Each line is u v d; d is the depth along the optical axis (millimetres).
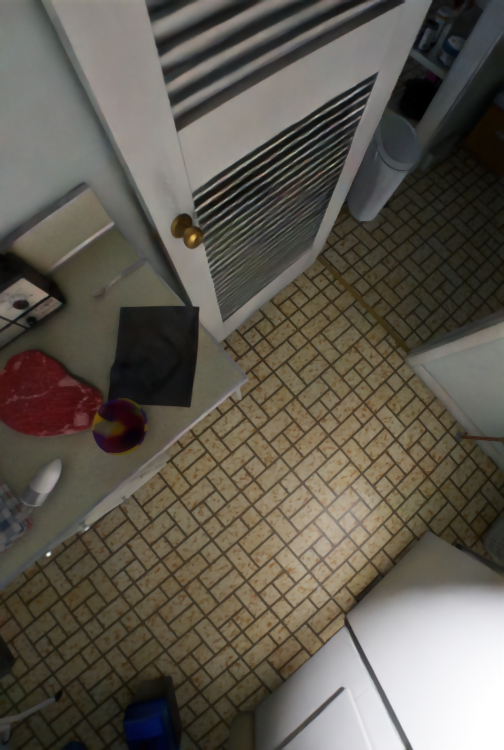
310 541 1302
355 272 1550
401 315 1509
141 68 285
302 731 900
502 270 1577
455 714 658
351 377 1443
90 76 260
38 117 345
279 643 1217
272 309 1501
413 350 1405
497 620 772
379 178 1290
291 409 1410
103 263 544
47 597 1233
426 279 1553
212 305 996
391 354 1469
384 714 799
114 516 1307
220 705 1164
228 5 301
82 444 482
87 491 468
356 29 436
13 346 511
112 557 1273
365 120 705
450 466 1370
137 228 636
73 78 335
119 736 1130
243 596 1253
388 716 787
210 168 482
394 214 1628
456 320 1511
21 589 1236
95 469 475
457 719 646
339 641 1158
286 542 1300
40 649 1190
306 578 1271
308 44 422
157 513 1314
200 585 1259
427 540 1246
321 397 1423
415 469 1366
